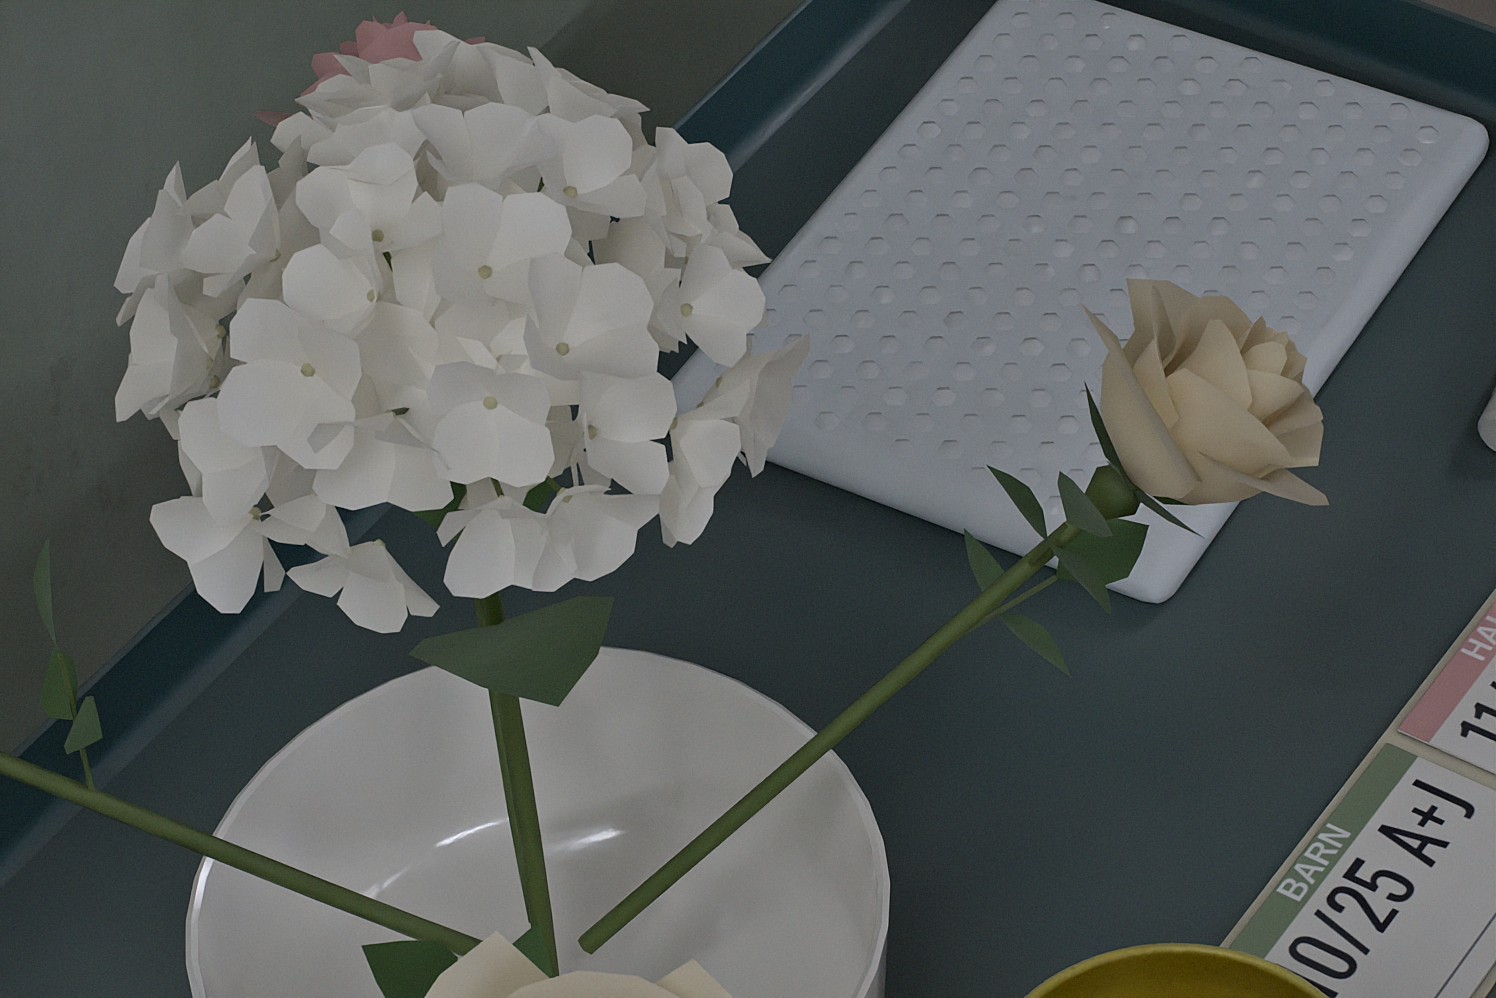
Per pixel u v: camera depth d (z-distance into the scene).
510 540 0.862
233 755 1.250
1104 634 1.262
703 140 1.410
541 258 0.845
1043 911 1.188
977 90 1.419
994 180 1.386
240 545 0.883
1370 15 1.429
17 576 1.349
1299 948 1.169
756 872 1.108
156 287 0.871
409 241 0.856
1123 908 1.187
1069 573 1.012
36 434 1.330
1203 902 1.187
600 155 0.877
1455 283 1.362
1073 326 1.334
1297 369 0.950
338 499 0.861
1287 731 1.230
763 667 1.261
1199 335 0.960
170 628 1.253
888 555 1.291
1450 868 1.186
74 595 1.379
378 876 1.113
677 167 0.899
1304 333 1.325
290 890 1.092
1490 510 1.288
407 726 1.096
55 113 1.277
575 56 1.513
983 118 1.409
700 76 1.593
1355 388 1.330
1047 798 1.218
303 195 0.863
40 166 1.281
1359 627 1.258
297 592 1.295
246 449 0.872
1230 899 1.187
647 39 1.551
